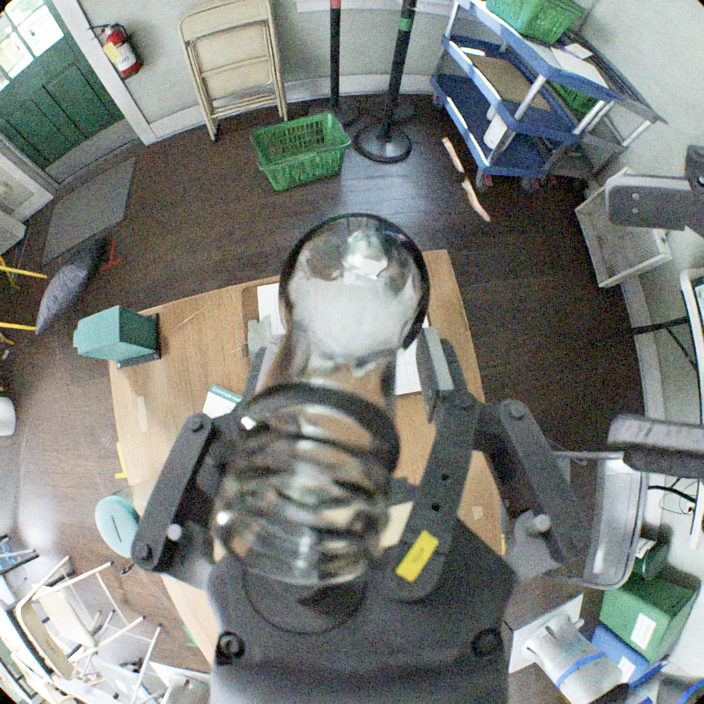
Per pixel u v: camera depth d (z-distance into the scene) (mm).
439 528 63
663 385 1149
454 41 996
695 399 895
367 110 1463
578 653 277
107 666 527
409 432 486
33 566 903
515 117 858
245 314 496
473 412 94
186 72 989
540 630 406
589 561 562
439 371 109
